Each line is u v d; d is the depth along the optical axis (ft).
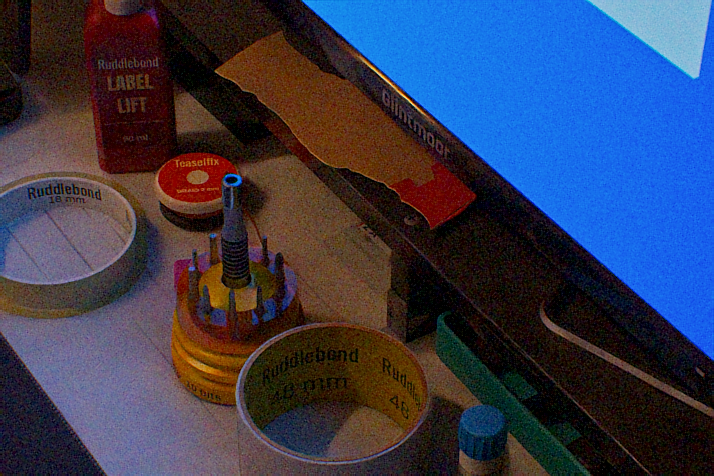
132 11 2.845
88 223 2.952
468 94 2.351
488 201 2.404
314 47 2.673
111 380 2.684
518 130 2.279
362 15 2.517
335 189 2.721
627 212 2.139
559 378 2.377
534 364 2.400
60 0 3.440
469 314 2.502
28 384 2.663
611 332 2.444
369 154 2.703
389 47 2.486
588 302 2.488
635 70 2.017
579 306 2.482
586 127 2.145
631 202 2.124
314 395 2.639
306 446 2.588
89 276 2.778
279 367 2.564
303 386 2.619
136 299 2.816
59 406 2.643
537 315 2.468
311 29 2.659
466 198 2.623
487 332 2.477
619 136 2.093
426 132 2.478
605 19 2.029
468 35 2.295
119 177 3.042
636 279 2.178
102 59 2.880
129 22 2.850
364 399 2.638
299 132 2.758
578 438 2.552
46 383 2.678
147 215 2.968
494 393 2.596
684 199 2.031
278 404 2.612
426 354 2.730
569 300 2.491
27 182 2.937
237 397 2.446
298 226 2.951
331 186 2.729
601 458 2.523
